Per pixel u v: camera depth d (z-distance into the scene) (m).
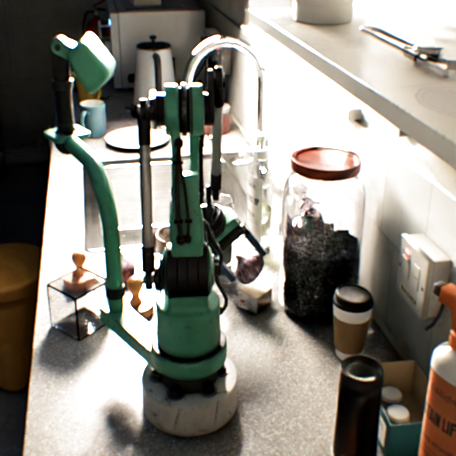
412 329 1.073
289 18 0.961
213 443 0.929
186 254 0.889
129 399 1.009
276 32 0.901
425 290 0.946
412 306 0.986
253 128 2.035
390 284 1.143
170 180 1.932
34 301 2.439
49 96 4.490
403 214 1.076
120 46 2.535
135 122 2.251
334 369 1.077
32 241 3.577
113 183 1.898
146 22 2.522
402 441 0.892
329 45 0.786
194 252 0.890
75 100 2.489
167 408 0.926
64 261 1.389
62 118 1.094
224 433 0.946
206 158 1.938
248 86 2.061
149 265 0.862
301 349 1.124
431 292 0.950
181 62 2.605
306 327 1.182
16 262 2.502
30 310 2.434
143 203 0.851
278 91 1.737
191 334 0.905
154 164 1.907
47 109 4.519
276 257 1.411
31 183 4.299
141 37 2.538
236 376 0.981
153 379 0.970
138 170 1.903
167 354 0.932
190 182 0.879
